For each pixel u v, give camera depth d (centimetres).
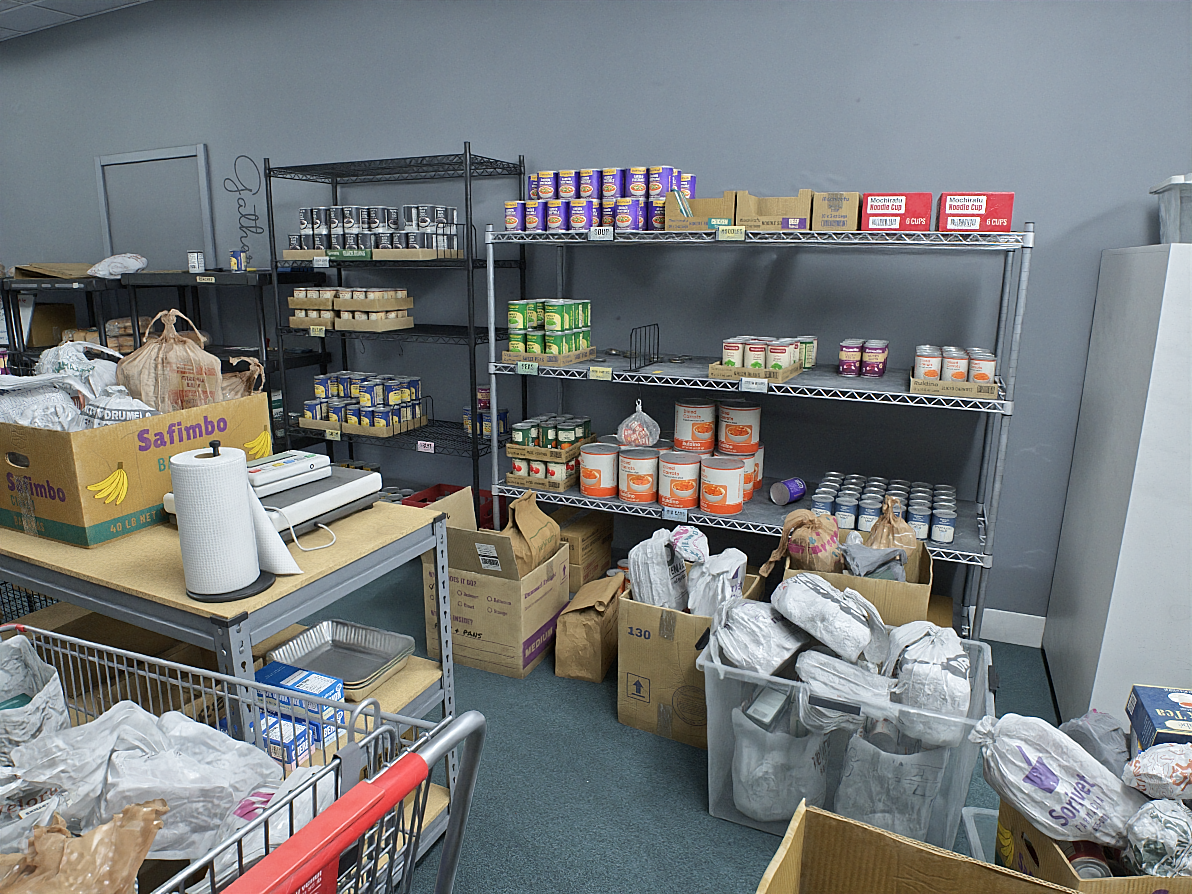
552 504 368.9
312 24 366.6
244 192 407.0
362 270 385.4
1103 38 242.2
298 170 345.6
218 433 172.3
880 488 269.5
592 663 266.2
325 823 65.1
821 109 283.1
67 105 452.3
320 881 74.2
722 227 245.0
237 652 121.9
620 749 230.2
